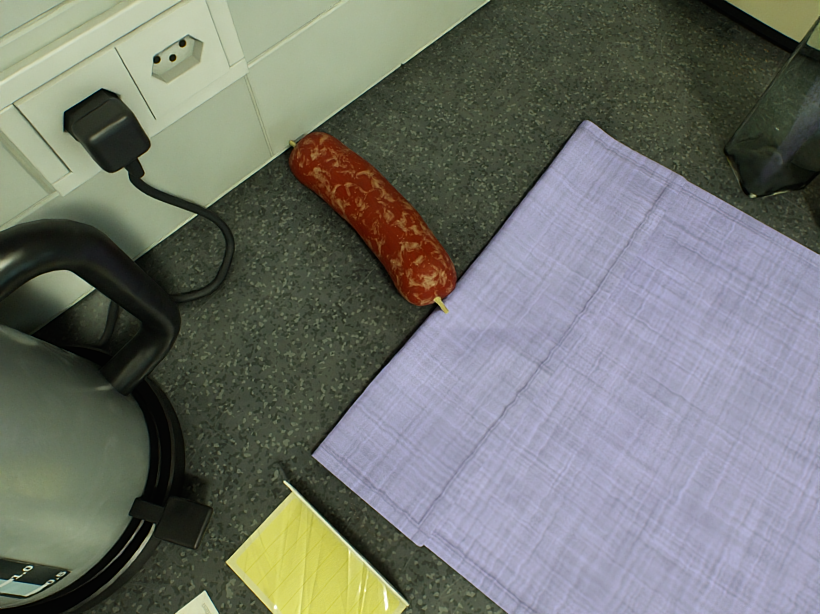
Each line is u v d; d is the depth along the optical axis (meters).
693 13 0.608
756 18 0.582
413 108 0.560
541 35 0.596
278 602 0.402
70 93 0.349
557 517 0.423
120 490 0.371
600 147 0.541
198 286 0.490
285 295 0.487
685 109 0.562
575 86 0.571
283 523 0.420
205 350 0.469
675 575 0.409
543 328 0.475
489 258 0.492
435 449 0.439
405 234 0.457
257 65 0.450
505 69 0.579
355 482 0.429
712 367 0.465
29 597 0.356
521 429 0.446
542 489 0.430
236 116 0.470
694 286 0.491
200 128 0.452
